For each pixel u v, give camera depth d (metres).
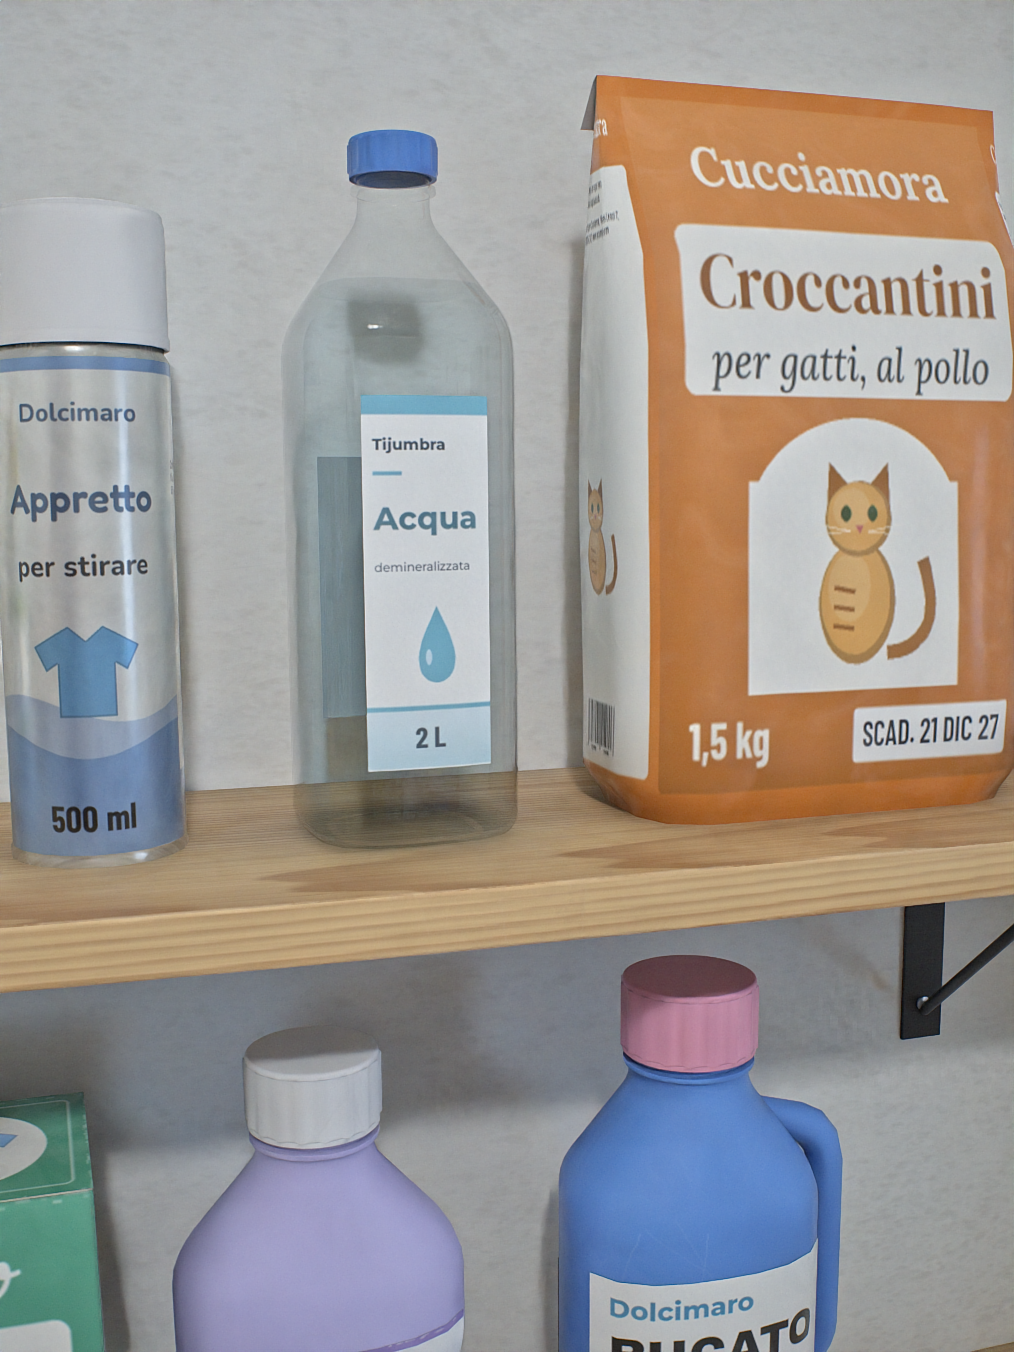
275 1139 0.547
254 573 0.642
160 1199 0.663
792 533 0.552
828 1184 0.627
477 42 0.641
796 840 0.537
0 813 0.597
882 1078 0.765
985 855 0.530
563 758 0.693
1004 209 0.724
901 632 0.573
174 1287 0.559
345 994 0.676
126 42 0.600
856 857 0.515
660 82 0.567
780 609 0.556
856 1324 0.780
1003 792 0.620
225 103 0.614
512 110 0.649
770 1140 0.596
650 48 0.663
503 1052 0.702
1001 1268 0.803
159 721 0.517
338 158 0.630
